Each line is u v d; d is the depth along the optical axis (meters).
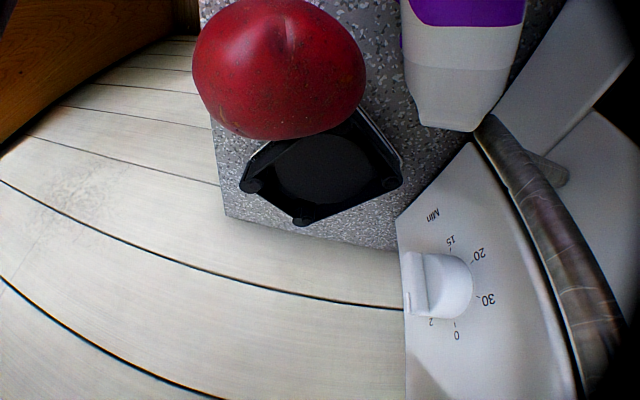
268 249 0.292
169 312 0.222
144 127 0.438
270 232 0.309
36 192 0.296
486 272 0.082
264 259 0.282
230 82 0.075
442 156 0.148
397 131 0.144
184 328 0.213
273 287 0.260
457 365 0.077
